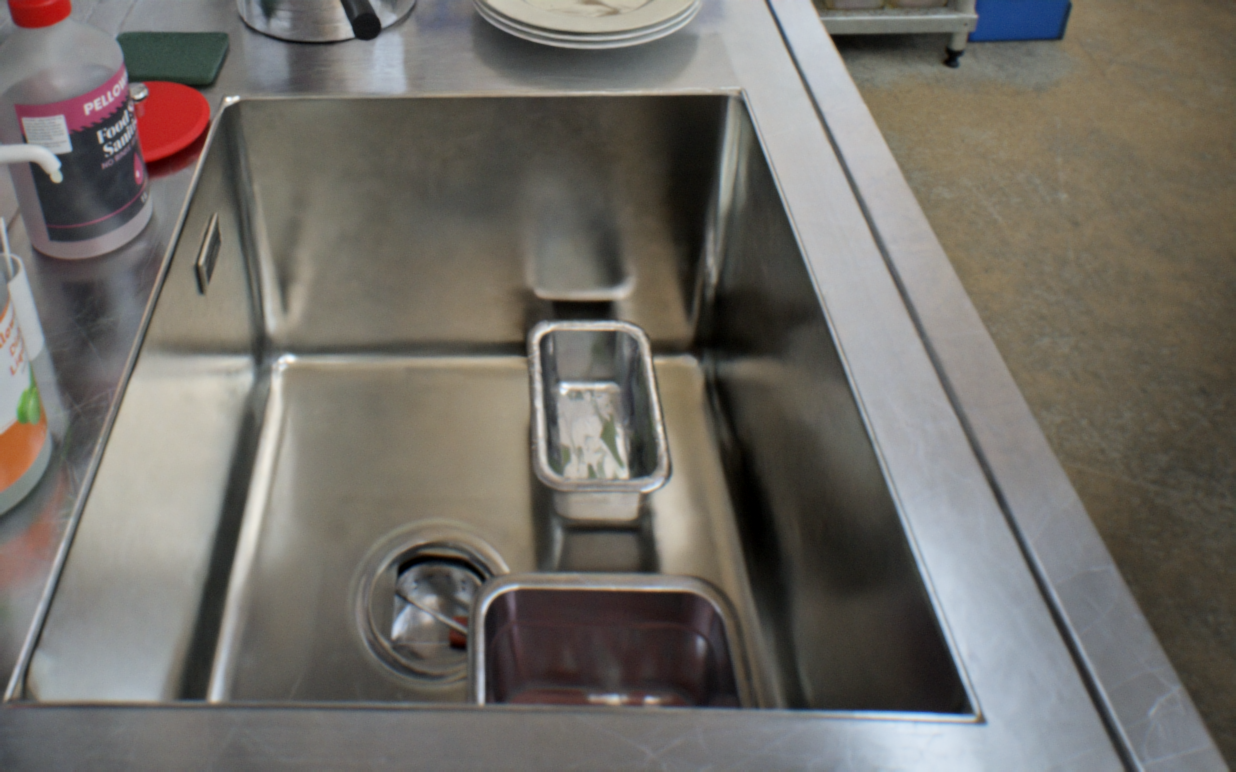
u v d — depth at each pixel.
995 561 0.545
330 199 0.970
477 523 0.906
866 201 0.770
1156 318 1.862
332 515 0.917
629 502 0.881
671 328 1.029
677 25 0.958
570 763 0.473
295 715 0.493
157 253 0.759
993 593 0.531
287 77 0.946
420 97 0.917
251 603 0.853
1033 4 2.566
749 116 0.875
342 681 0.802
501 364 1.043
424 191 0.963
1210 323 1.850
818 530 0.705
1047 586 0.529
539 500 0.922
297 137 0.940
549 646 0.773
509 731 0.484
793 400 0.757
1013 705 0.488
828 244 0.741
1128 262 1.976
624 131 0.925
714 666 0.742
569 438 0.972
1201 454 1.635
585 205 0.964
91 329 0.699
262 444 0.976
